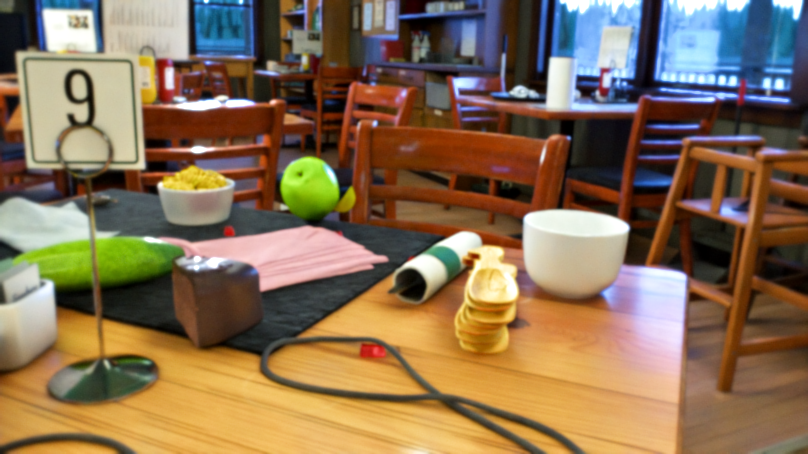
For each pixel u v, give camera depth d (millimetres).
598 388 493
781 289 2357
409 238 859
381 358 531
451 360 531
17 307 480
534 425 436
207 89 8852
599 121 4109
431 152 1359
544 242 655
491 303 529
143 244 651
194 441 411
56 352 521
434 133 1359
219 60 7158
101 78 433
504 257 806
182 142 3841
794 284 2728
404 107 2732
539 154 1235
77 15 3740
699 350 2356
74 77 431
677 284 728
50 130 437
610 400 476
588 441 424
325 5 7648
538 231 659
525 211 1244
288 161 6011
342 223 916
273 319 590
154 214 939
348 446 411
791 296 2319
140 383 471
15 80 3660
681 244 3069
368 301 651
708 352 2342
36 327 503
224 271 545
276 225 902
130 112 440
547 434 431
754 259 2014
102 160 446
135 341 546
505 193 4670
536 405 467
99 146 443
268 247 772
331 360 525
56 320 581
